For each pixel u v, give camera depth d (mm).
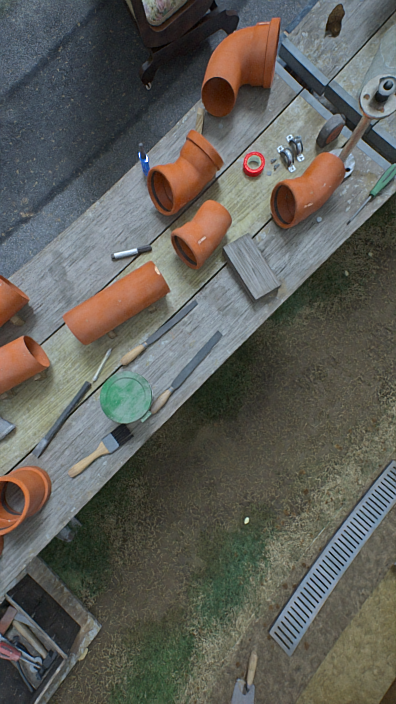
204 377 1021
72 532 1687
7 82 2017
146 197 1101
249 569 1675
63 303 1052
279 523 1703
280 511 1711
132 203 1098
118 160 1968
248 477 1728
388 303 1860
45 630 1488
